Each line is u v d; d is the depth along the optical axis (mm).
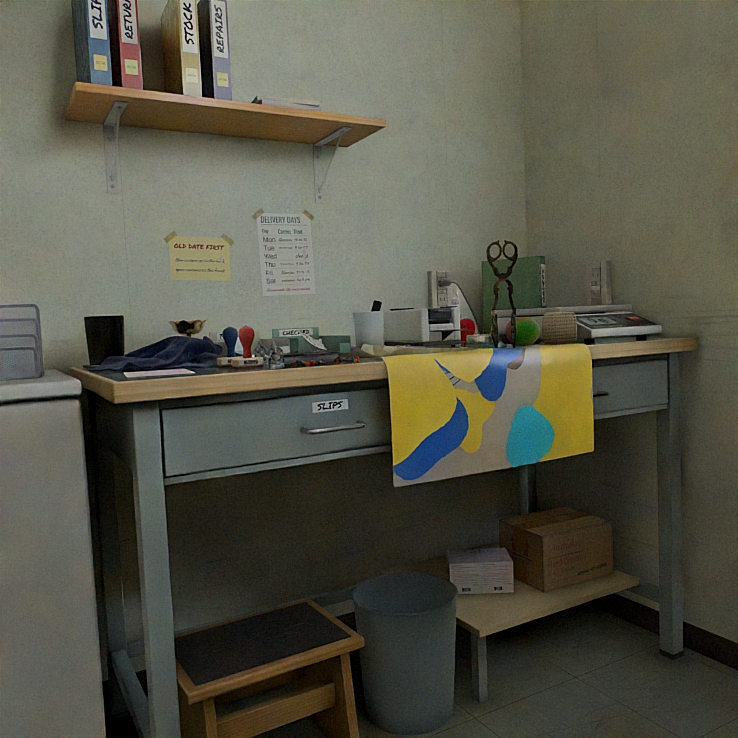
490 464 1314
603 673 1641
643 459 1828
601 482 1961
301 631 1404
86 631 1103
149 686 1079
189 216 1638
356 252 1863
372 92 1867
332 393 1198
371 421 1239
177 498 1651
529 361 1359
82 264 1526
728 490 1621
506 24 2084
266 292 1736
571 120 1960
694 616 1727
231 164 1683
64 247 1507
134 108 1434
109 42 1467
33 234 1476
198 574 1684
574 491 2056
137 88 1383
